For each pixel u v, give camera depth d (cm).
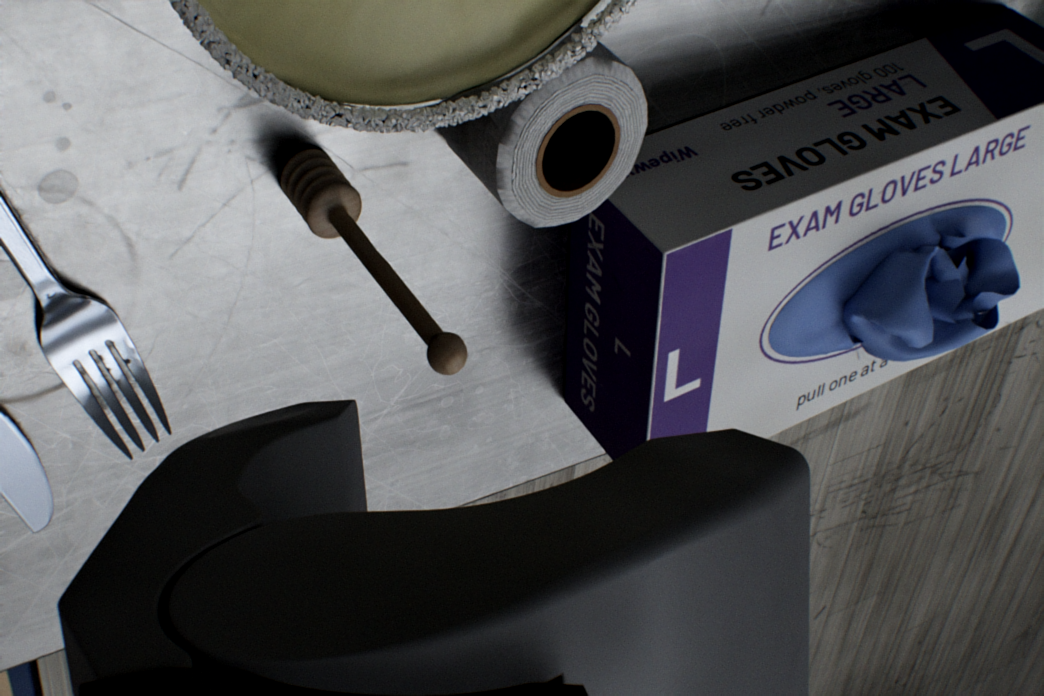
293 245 49.6
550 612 18.1
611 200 52.6
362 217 50.5
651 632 19.6
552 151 49.7
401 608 17.9
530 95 45.0
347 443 27.2
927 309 56.1
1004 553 331.3
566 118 46.0
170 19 42.2
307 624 17.7
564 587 18.3
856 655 320.1
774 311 55.8
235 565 19.3
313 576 18.9
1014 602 352.4
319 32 26.3
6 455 47.7
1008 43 60.9
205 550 20.0
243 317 50.3
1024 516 325.1
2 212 42.0
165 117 44.0
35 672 163.5
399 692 17.2
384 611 17.9
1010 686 386.2
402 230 51.9
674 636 20.0
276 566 19.2
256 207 47.8
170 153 44.8
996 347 271.8
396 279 43.3
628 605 19.1
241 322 50.3
